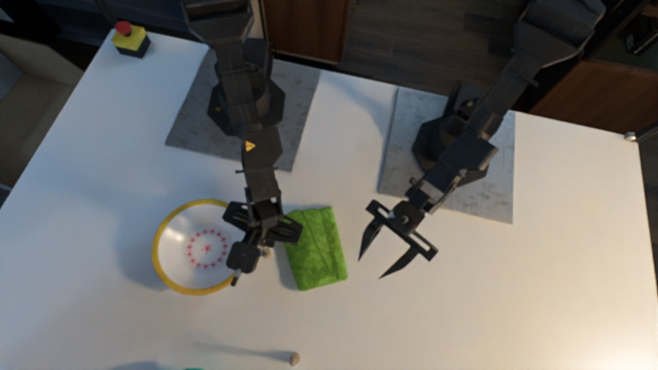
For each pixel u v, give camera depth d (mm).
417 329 765
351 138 935
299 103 957
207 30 513
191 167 880
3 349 710
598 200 904
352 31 2032
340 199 869
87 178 855
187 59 1005
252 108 536
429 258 602
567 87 1557
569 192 909
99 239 802
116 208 831
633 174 939
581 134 978
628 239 868
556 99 1636
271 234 634
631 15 1207
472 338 764
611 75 1449
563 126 985
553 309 796
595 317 794
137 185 855
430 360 743
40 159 867
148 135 907
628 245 863
